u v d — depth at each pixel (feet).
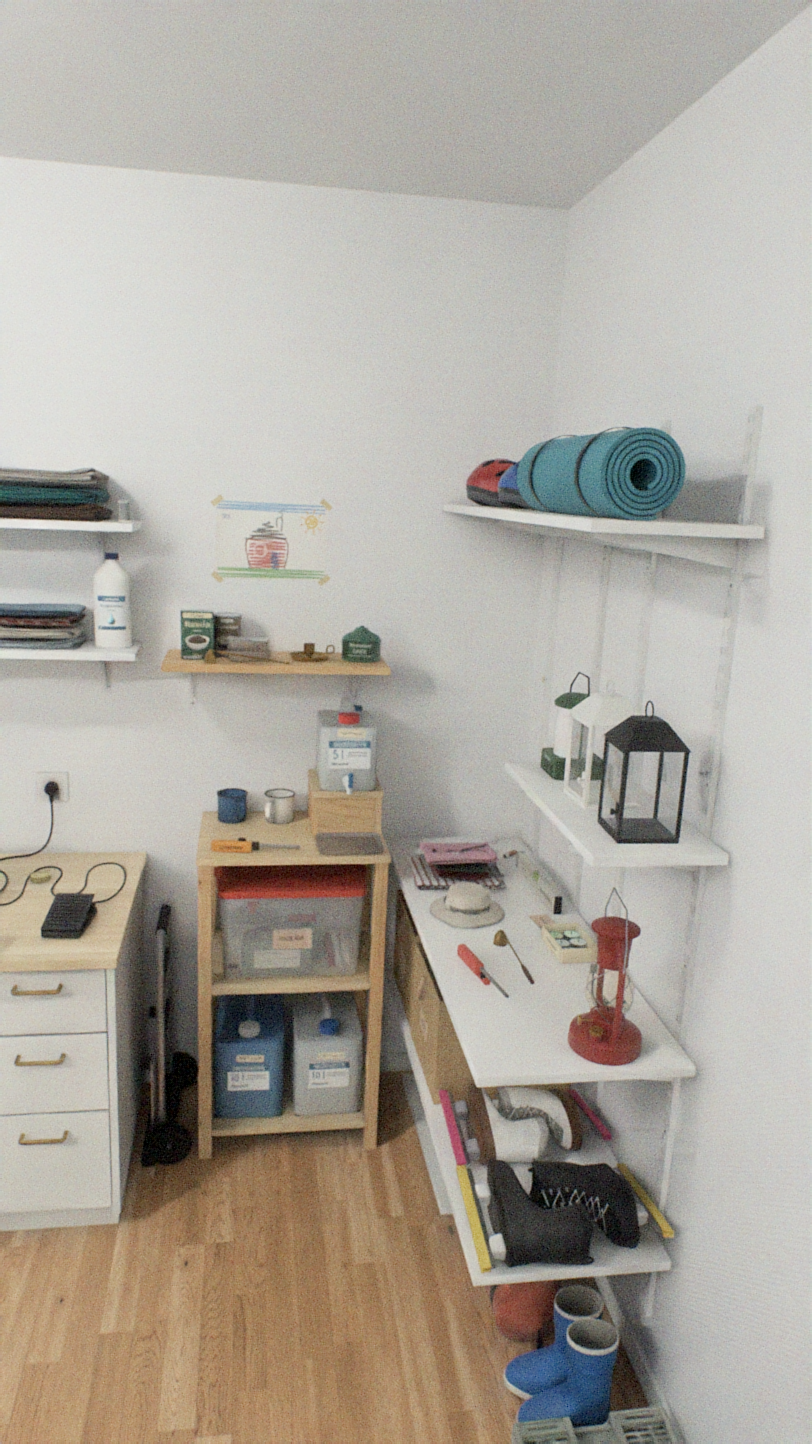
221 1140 8.898
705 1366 5.780
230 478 8.513
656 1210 6.305
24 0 5.132
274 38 5.438
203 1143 8.603
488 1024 6.190
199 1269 7.430
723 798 5.619
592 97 6.042
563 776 6.723
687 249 6.141
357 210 8.166
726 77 5.655
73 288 7.985
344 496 8.693
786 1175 4.936
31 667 8.634
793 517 4.922
